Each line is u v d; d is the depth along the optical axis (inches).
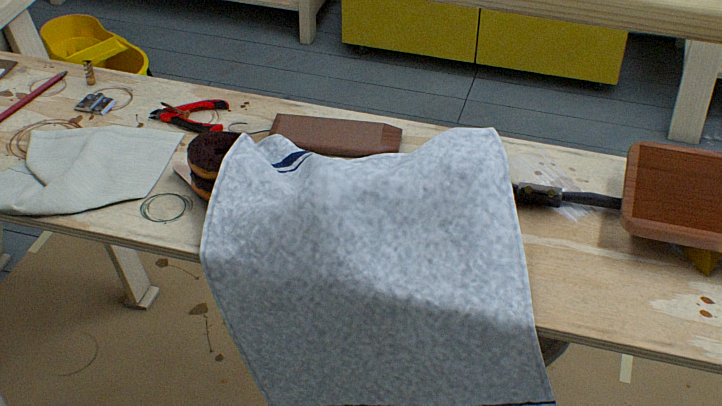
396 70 125.81
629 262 50.46
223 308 52.44
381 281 48.45
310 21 128.79
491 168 48.82
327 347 52.21
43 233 99.72
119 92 62.76
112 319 90.28
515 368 48.75
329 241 48.22
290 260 49.13
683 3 55.13
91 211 53.27
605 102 120.33
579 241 51.72
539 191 52.70
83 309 91.26
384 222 48.75
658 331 46.62
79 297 92.51
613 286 49.03
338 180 48.06
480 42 120.09
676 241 48.74
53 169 55.62
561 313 47.50
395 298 48.28
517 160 57.38
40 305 91.62
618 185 55.59
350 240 48.31
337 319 50.51
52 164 56.09
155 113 60.53
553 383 84.77
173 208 53.54
